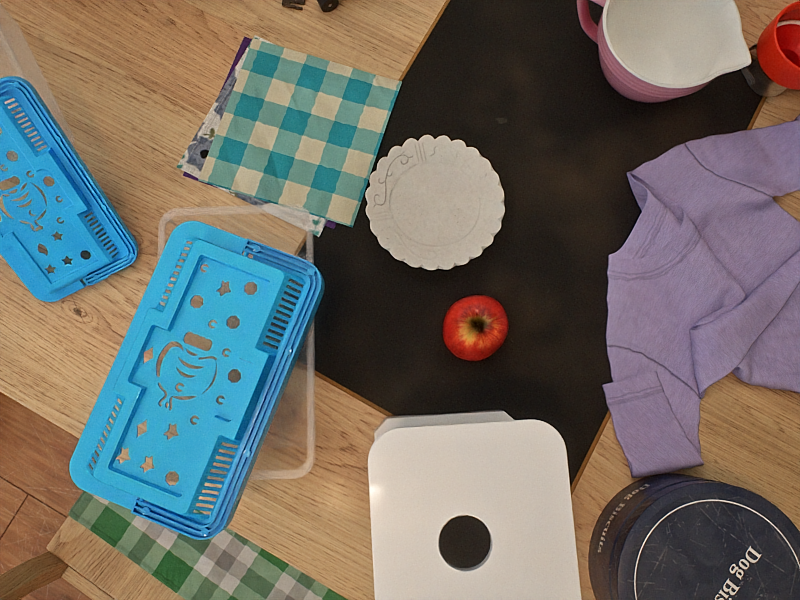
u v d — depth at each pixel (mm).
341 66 736
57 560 927
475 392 671
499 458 448
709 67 678
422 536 440
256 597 920
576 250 698
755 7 753
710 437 667
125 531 935
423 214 694
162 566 927
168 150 721
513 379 674
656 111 727
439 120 724
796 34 693
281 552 646
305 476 659
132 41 744
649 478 646
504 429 452
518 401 670
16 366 678
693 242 680
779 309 678
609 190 710
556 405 669
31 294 692
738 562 564
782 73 662
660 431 662
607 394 668
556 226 703
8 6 752
